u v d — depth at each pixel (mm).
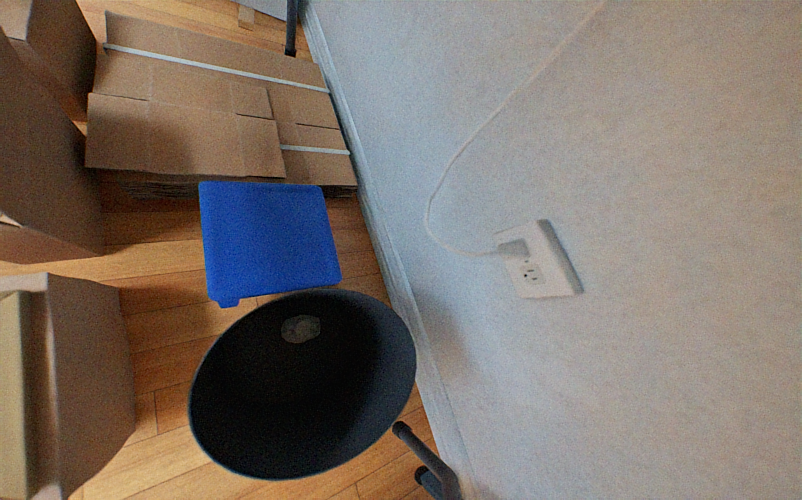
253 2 815
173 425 423
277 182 570
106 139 438
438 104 441
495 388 433
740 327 205
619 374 279
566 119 284
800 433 189
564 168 293
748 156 189
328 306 597
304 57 863
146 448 402
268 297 553
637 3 224
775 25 172
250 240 464
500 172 362
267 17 856
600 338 289
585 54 260
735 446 217
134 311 453
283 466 287
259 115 585
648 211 239
